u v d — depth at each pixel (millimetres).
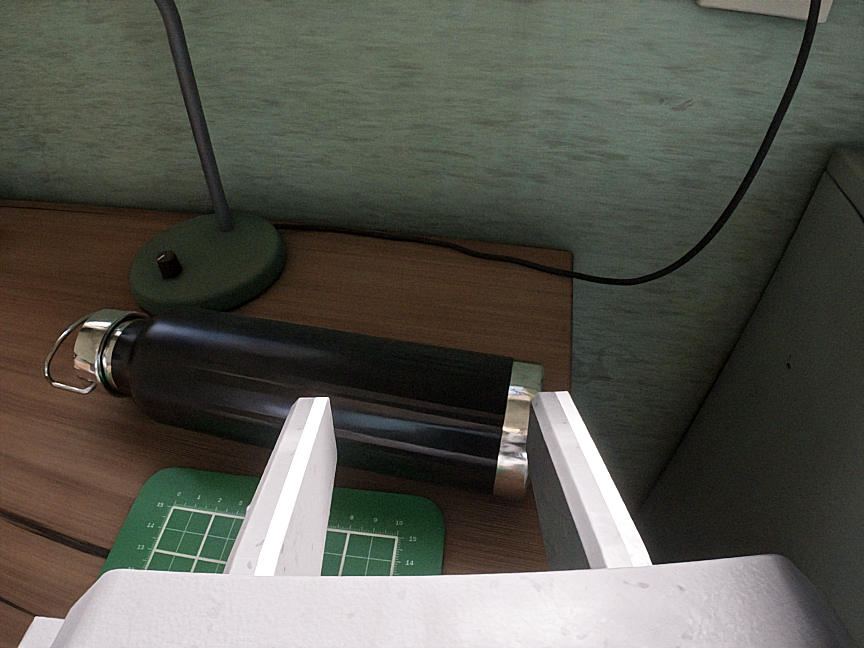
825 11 278
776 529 345
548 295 400
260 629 57
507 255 439
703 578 60
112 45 415
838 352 305
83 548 259
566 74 358
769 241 404
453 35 357
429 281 417
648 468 650
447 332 374
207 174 403
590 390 574
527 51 353
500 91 377
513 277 417
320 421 115
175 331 277
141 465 297
